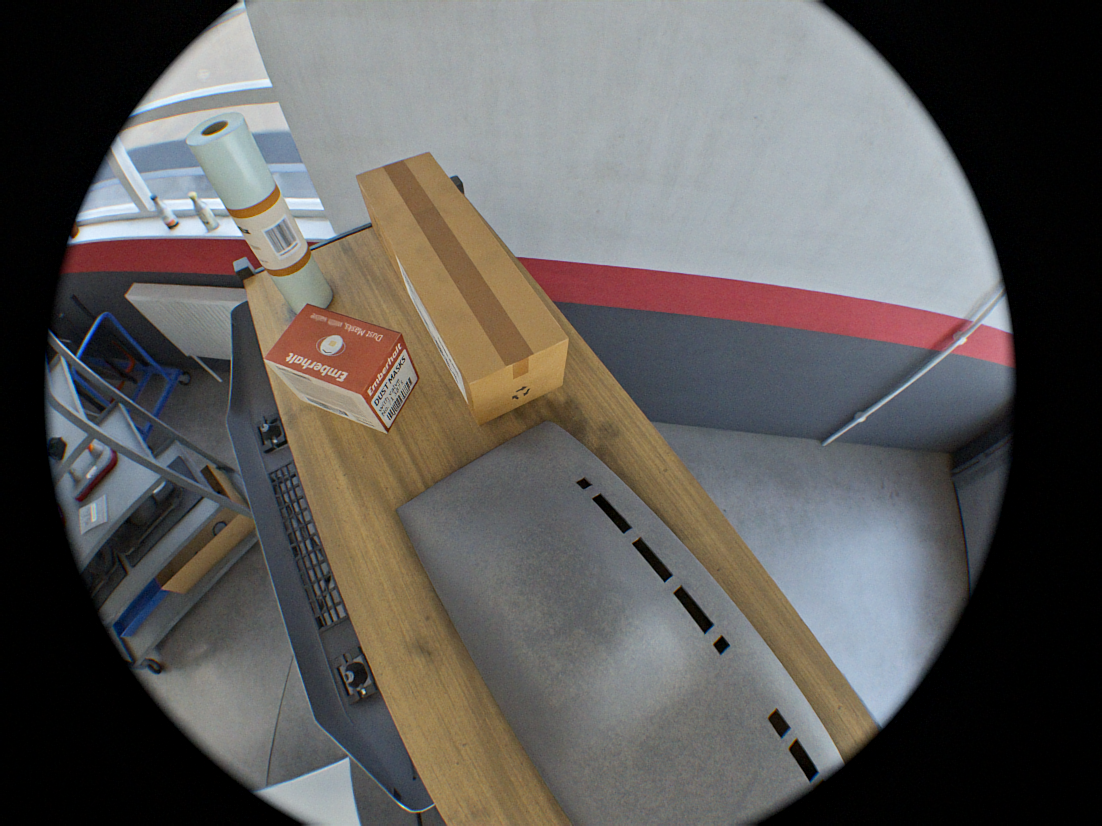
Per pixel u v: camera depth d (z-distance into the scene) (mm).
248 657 2040
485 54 1052
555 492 574
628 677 434
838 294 1604
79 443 1119
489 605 462
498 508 566
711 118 1120
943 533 2351
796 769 415
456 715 541
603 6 918
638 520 585
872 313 1657
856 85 946
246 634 2098
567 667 419
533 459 629
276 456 1678
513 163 1334
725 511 2466
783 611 604
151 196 1589
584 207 1446
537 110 1175
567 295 1836
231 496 2105
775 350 1968
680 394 2424
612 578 474
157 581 1850
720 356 2069
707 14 893
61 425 1180
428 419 766
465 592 493
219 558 2087
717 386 2303
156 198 1600
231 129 555
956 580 2190
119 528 1633
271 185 660
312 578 2262
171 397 2830
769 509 2468
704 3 872
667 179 1310
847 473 2575
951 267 1367
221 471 2357
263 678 1993
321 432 751
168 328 2235
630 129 1188
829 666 561
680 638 484
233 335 1606
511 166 1344
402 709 543
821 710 530
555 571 462
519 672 438
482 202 1479
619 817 409
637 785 420
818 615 2160
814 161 1167
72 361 1356
